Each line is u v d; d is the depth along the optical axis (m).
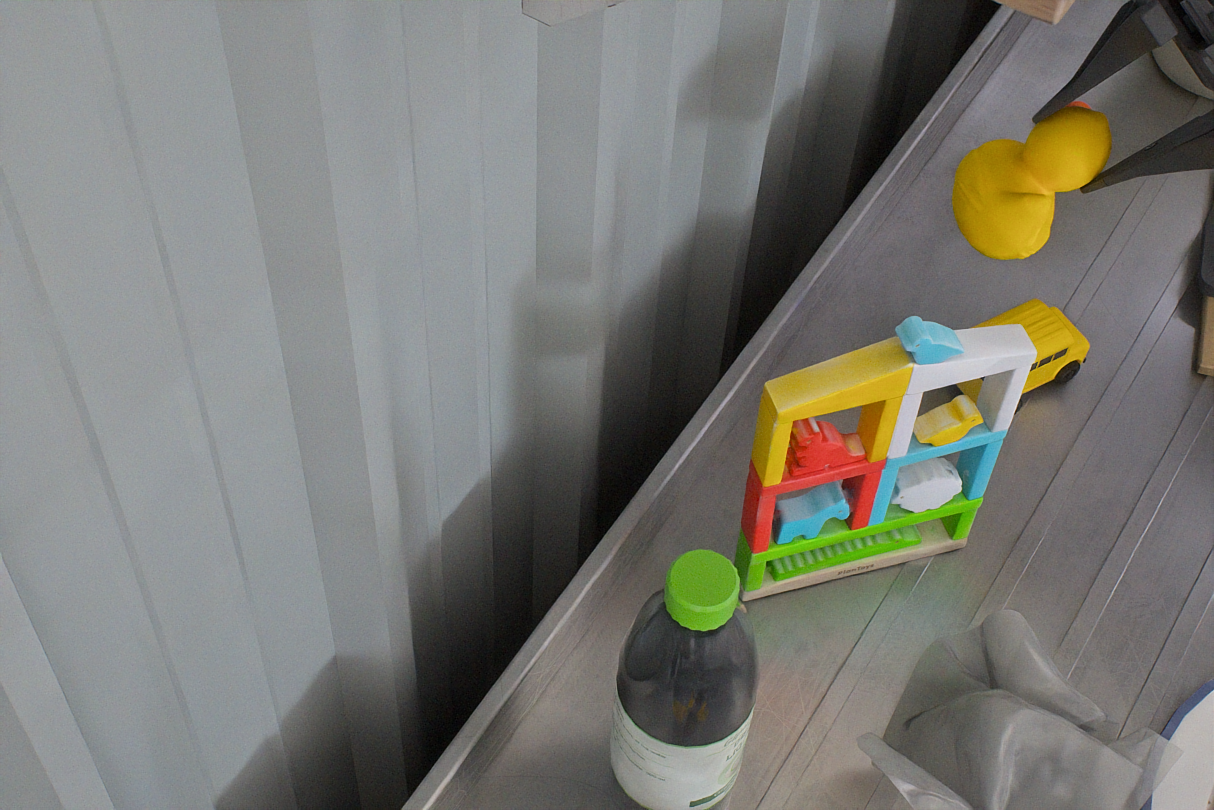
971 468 0.984
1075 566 1.040
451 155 0.775
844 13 1.206
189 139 0.596
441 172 0.774
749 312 1.367
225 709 0.841
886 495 0.965
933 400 1.107
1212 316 1.144
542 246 0.911
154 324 0.629
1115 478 1.078
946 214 1.200
